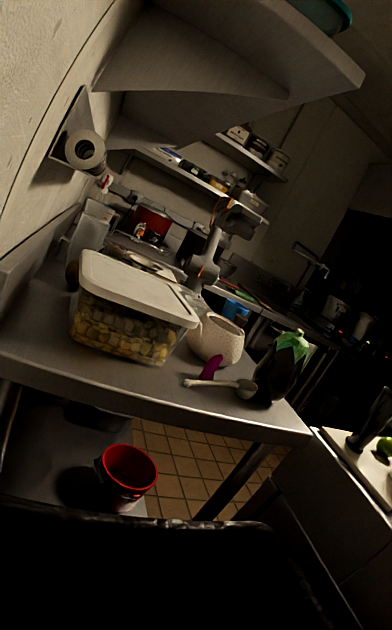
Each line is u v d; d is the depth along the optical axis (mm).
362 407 3360
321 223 2629
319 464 555
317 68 337
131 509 921
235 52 392
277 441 539
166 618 518
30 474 841
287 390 579
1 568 332
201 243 1804
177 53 375
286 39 308
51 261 733
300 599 352
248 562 460
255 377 603
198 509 1355
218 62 394
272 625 357
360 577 374
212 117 725
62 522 323
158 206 2181
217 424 477
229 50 389
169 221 1920
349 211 2661
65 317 511
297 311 2637
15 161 235
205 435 1987
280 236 2569
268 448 588
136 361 503
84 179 1116
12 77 142
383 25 1145
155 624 528
